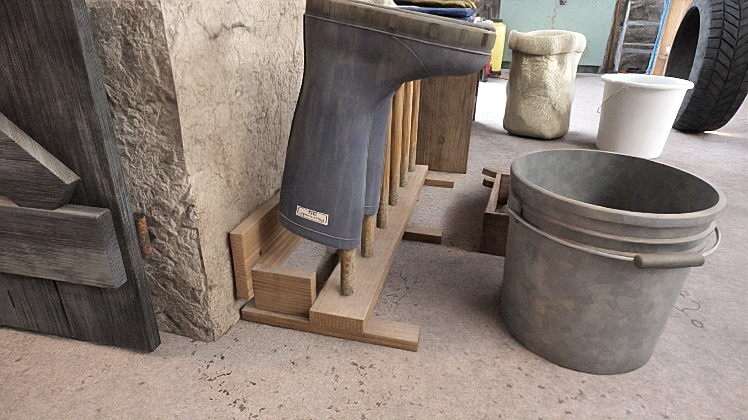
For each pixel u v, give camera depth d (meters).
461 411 0.590
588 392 0.624
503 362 0.674
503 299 0.753
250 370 0.647
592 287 0.594
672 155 1.705
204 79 0.577
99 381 0.622
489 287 0.857
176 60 0.521
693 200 0.664
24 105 0.528
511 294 0.713
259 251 0.734
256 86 0.715
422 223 1.107
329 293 0.740
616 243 0.557
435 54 0.522
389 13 0.529
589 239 0.570
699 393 0.628
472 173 1.459
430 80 1.356
